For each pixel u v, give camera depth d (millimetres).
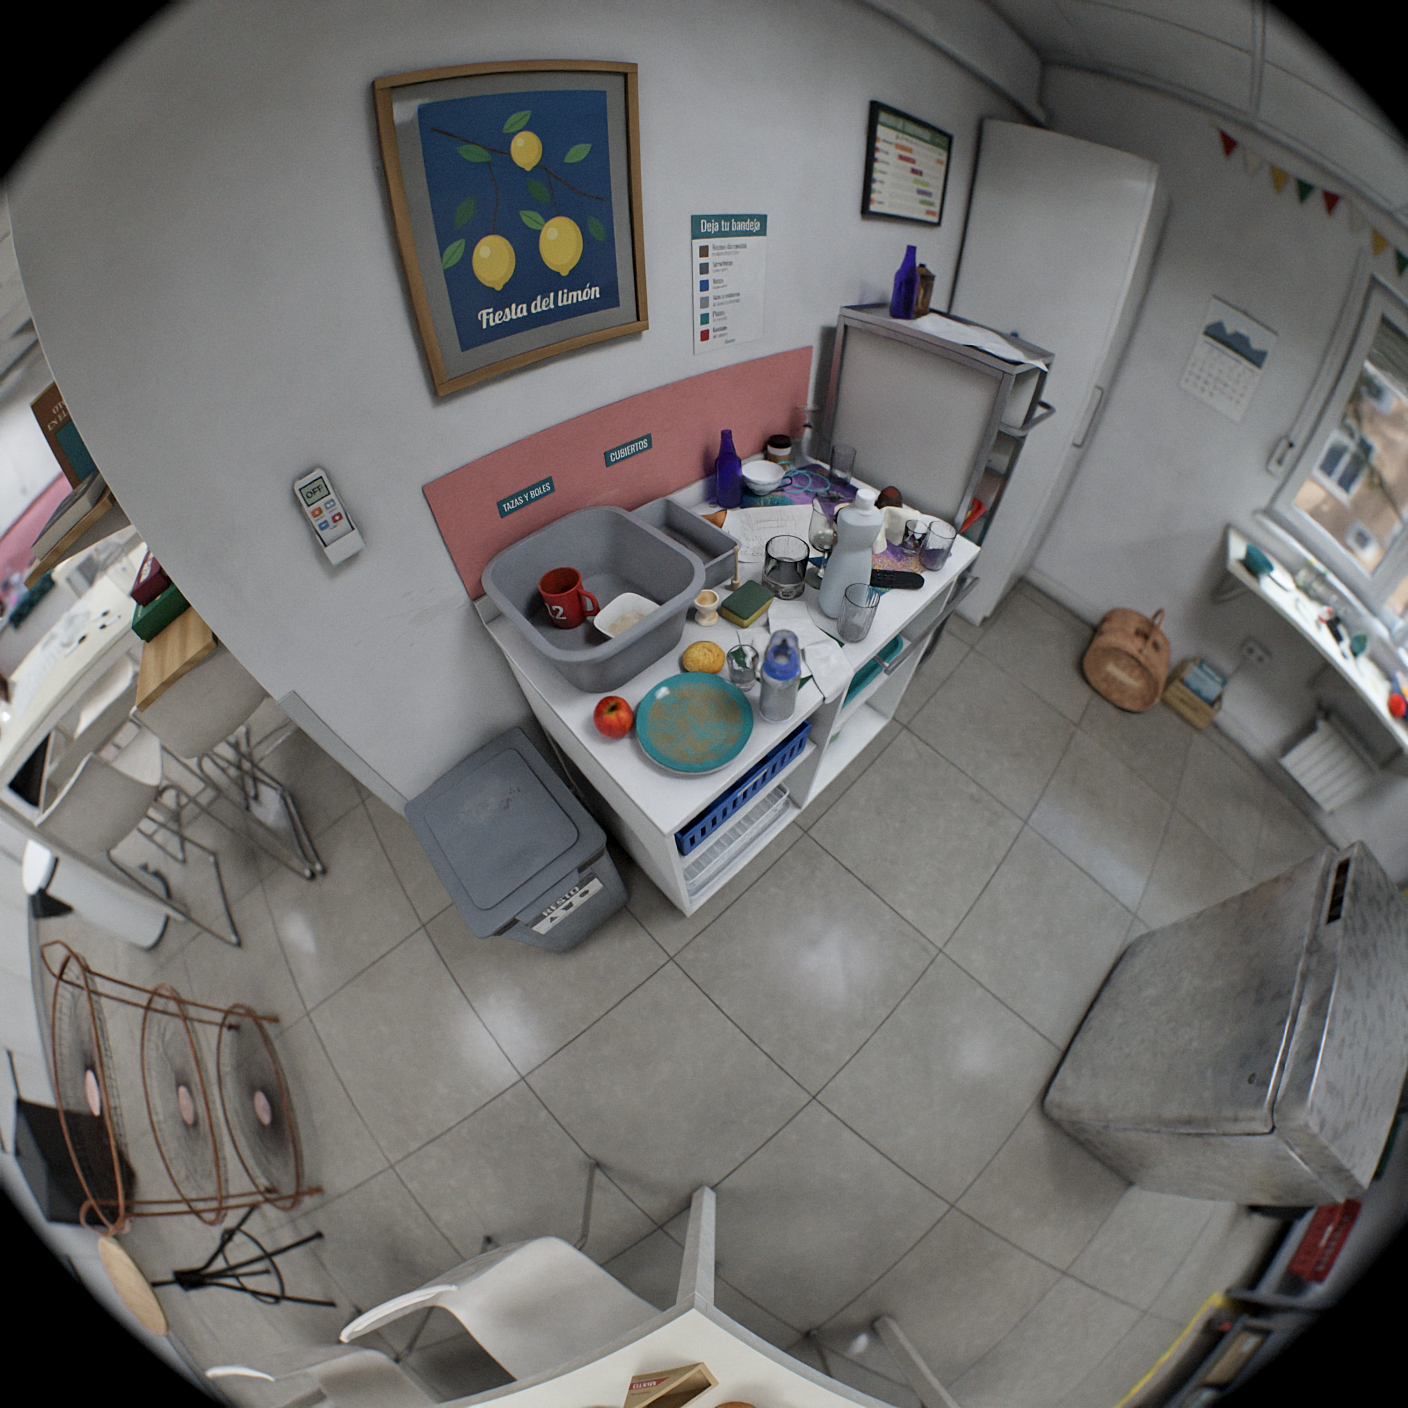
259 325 372
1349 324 512
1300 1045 359
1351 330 518
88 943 990
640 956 1384
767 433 1240
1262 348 897
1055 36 464
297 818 1565
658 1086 1147
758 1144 1042
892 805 1684
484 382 677
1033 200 934
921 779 1743
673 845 860
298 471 540
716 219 720
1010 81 681
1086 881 1465
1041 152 789
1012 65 668
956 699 1957
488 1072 1133
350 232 377
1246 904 810
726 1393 250
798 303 1007
